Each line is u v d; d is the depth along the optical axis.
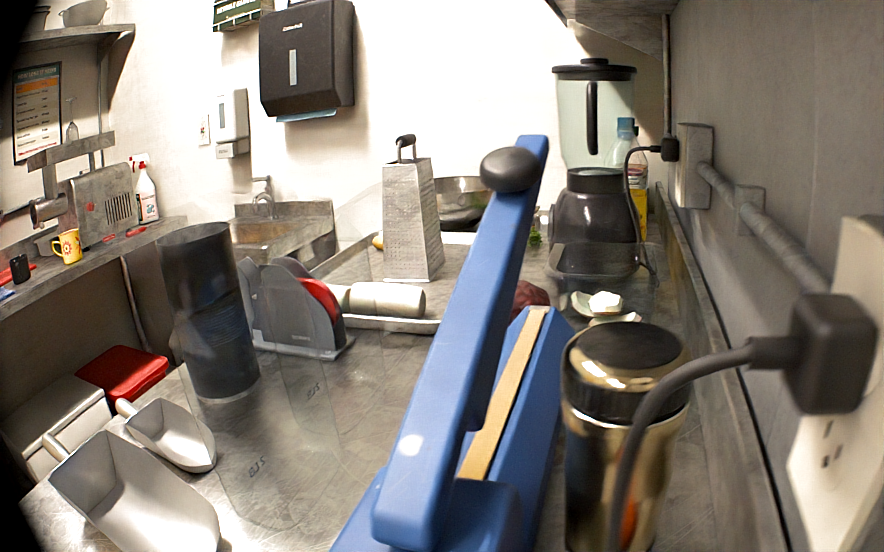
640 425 0.160
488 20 1.297
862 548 0.122
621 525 0.172
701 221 0.778
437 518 0.215
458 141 1.429
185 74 1.511
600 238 0.852
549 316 0.587
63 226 1.243
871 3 0.174
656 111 1.301
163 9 1.434
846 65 0.220
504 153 0.414
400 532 0.207
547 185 1.425
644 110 1.307
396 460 0.233
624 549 0.310
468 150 1.432
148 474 0.337
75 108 1.422
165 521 0.324
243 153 1.570
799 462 0.182
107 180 1.343
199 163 1.620
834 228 0.259
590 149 0.785
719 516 0.345
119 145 1.682
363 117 1.453
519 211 0.398
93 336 1.654
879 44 0.177
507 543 0.246
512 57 1.322
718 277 0.628
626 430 0.268
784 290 0.355
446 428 0.247
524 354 0.494
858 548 0.123
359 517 0.239
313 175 1.546
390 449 0.469
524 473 0.361
